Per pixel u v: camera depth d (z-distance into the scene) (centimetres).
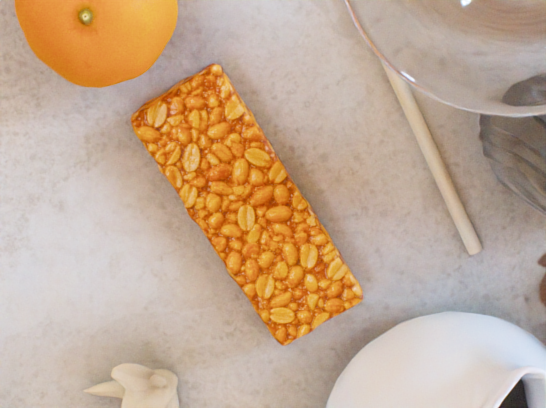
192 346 46.2
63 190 44.3
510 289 46.6
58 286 45.2
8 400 46.2
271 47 43.5
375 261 45.9
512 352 42.1
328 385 47.1
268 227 43.7
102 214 44.6
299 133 44.4
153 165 44.3
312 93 44.0
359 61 43.9
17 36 42.7
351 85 44.1
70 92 43.3
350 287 44.6
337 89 44.1
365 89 44.1
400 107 44.4
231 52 43.4
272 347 46.5
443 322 44.3
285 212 43.6
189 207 43.4
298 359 46.7
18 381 46.1
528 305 46.9
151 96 43.6
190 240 45.1
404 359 42.7
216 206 43.4
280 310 44.6
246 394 46.9
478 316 44.9
